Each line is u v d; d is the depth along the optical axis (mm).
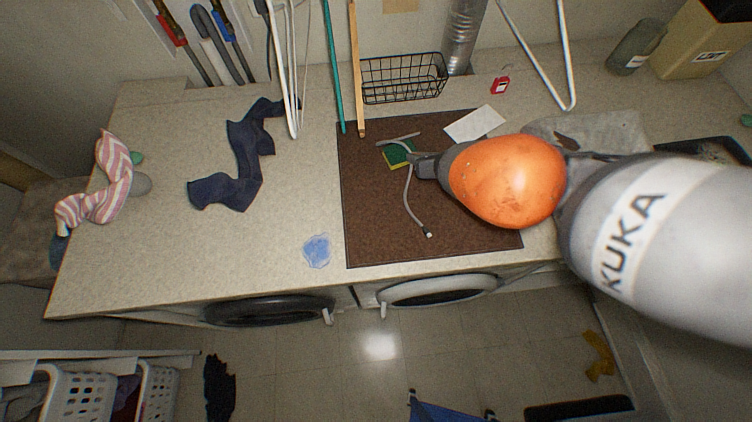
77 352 839
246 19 792
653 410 1224
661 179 227
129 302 635
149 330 1469
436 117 830
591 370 1343
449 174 469
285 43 863
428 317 1476
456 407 1316
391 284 1026
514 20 879
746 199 191
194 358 1413
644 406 1264
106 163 588
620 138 740
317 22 820
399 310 1491
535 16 875
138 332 1465
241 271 659
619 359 1368
